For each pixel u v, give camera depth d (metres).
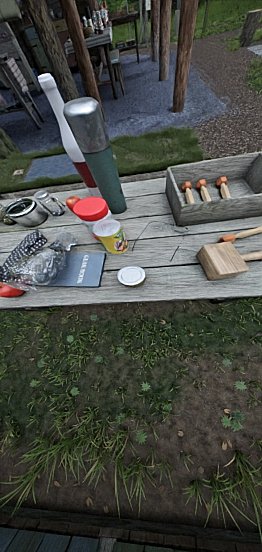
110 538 0.575
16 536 0.580
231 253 0.306
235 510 0.626
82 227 0.474
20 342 1.056
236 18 4.879
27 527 0.616
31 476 0.683
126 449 0.748
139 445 0.749
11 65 2.175
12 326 1.117
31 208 0.452
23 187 1.321
